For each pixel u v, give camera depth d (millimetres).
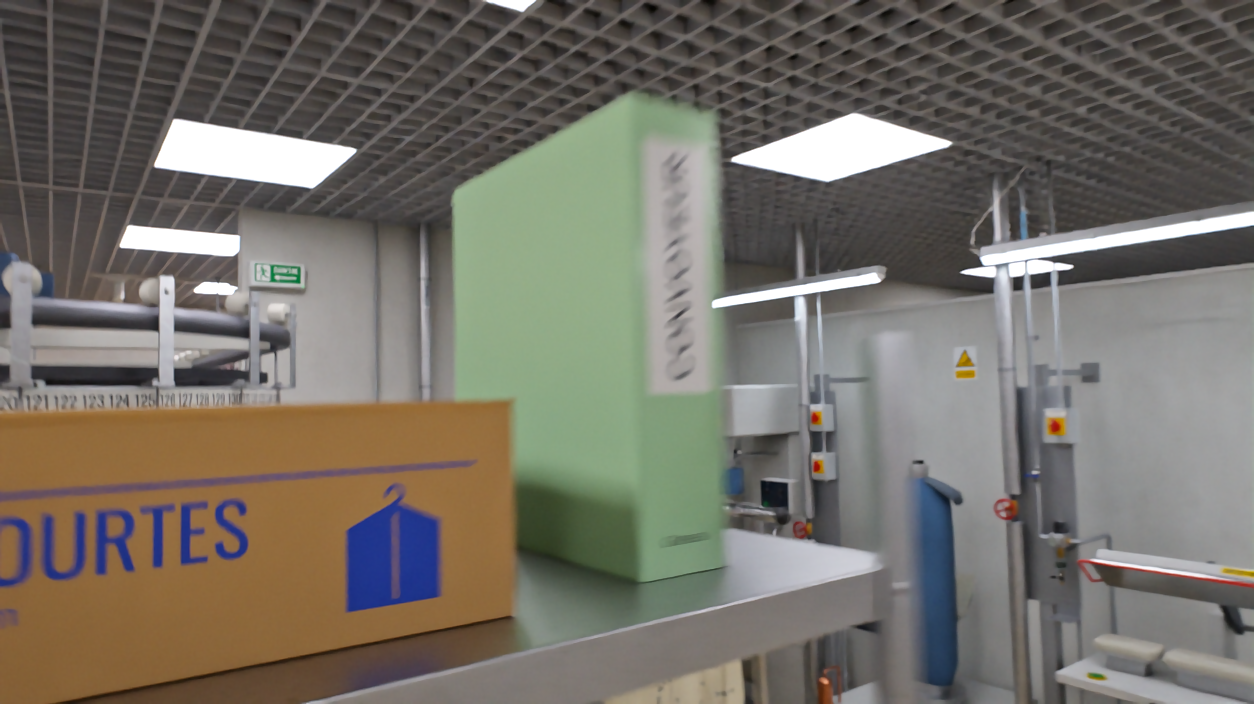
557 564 569
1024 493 3279
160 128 2590
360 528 392
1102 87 2398
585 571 544
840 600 512
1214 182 3566
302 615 375
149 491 343
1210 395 3183
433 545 412
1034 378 3202
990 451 3925
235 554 360
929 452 4198
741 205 3790
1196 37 2116
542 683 381
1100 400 3517
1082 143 3010
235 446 363
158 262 4942
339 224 3851
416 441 410
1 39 1915
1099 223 4432
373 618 393
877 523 580
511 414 442
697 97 2397
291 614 372
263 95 2297
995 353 3911
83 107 2406
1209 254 5618
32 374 943
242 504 363
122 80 2212
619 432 527
